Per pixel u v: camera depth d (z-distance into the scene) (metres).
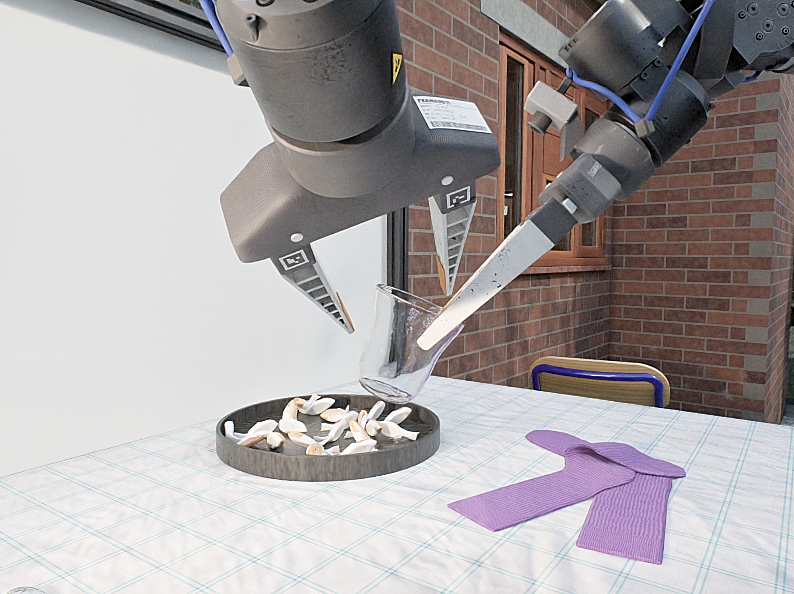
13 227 0.777
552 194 0.437
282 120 0.213
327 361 1.301
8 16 0.762
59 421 0.836
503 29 2.348
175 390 0.989
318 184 0.244
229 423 0.914
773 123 2.994
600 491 0.727
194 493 0.730
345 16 0.178
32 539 0.610
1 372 0.773
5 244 0.770
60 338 0.832
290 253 0.298
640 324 3.440
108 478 0.777
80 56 0.838
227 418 0.953
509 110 5.143
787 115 3.370
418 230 1.936
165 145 0.954
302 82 0.192
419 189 0.279
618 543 0.599
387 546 0.599
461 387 1.327
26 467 0.803
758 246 3.061
